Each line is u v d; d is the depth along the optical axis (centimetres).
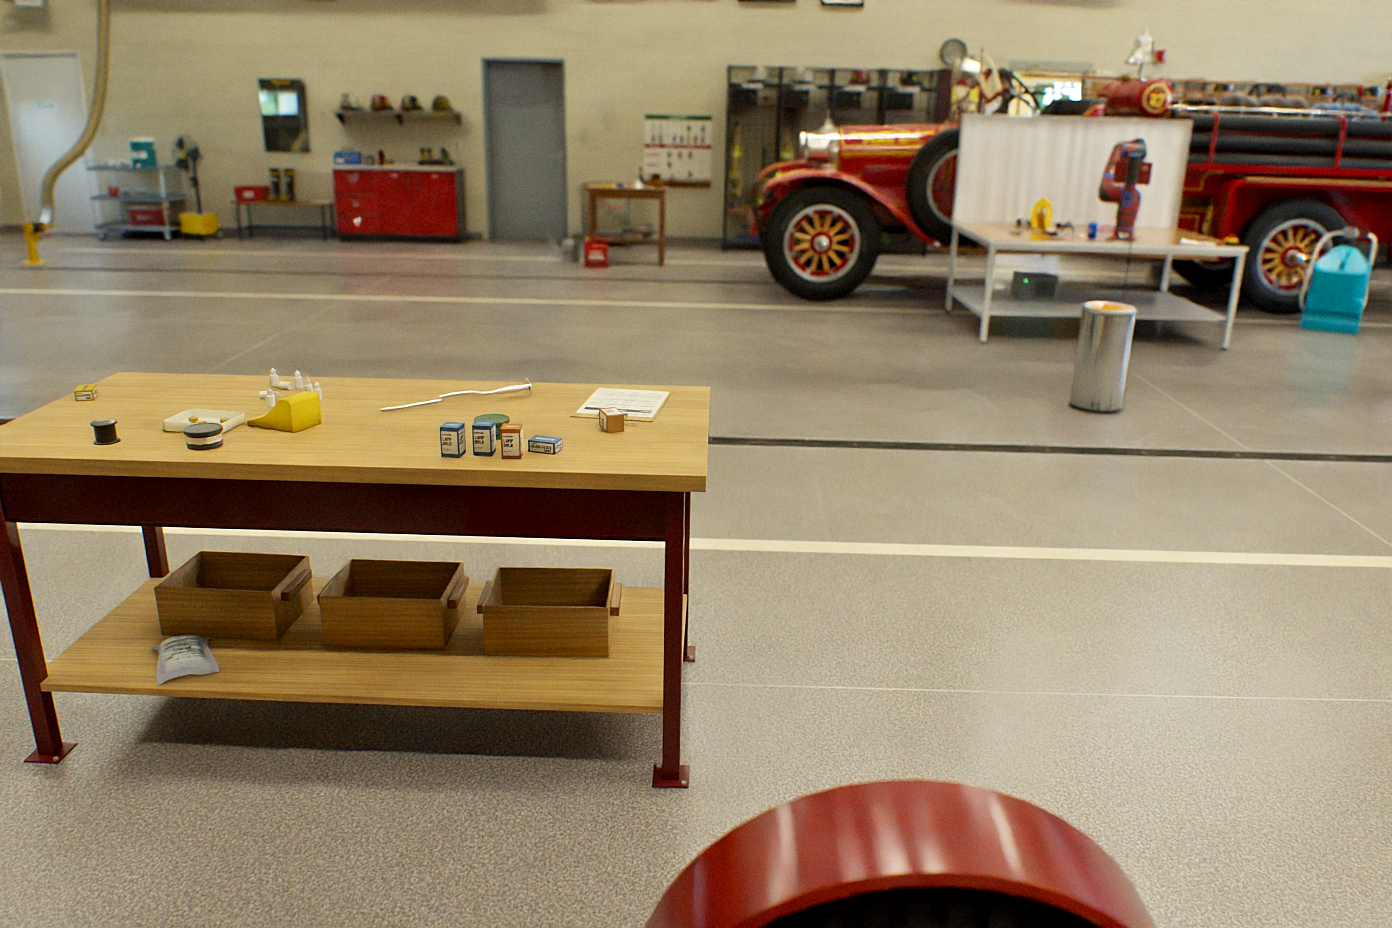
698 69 1242.1
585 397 302.4
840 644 346.4
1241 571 407.8
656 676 281.2
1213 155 910.1
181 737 287.4
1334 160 908.4
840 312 903.1
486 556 406.9
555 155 1286.9
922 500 475.0
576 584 310.6
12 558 257.9
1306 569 410.7
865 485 492.2
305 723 295.6
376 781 271.3
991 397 647.5
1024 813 148.2
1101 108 911.4
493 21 1229.6
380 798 264.7
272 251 1189.5
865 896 139.1
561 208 1313.6
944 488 490.6
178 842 246.7
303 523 254.0
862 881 133.1
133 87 1261.5
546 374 678.0
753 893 139.0
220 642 292.9
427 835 251.8
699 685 320.2
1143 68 1229.7
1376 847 253.2
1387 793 273.8
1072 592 387.2
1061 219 891.6
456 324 822.1
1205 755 289.5
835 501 471.5
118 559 396.4
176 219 1312.2
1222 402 649.0
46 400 599.0
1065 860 141.3
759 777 276.8
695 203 1292.5
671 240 1307.2
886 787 149.5
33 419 271.7
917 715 306.6
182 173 1283.2
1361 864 247.3
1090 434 577.8
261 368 678.6
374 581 313.8
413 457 249.0
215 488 251.6
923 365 724.0
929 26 1220.7
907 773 279.7
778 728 298.9
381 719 298.6
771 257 938.5
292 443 257.2
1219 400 653.4
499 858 244.8
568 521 252.2
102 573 384.5
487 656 289.3
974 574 400.6
